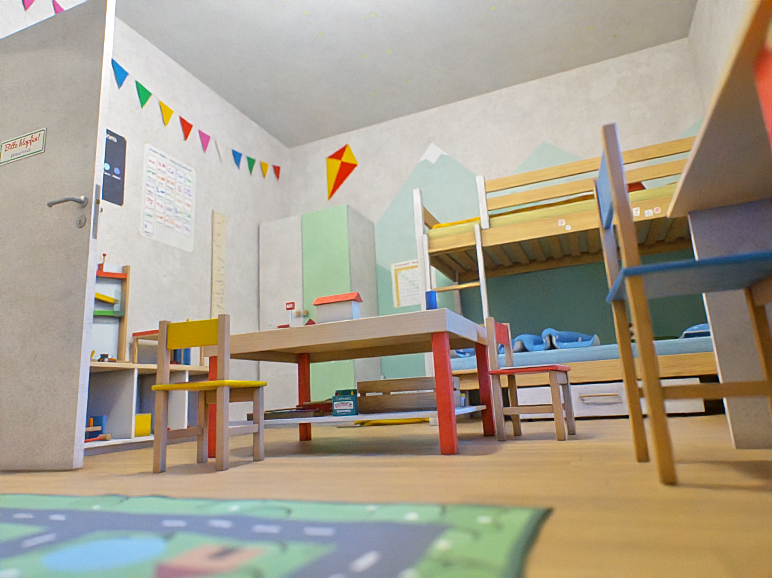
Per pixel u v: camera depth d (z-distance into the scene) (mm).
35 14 2924
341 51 3950
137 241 3381
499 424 1989
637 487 943
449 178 4609
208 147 4187
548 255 4002
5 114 2352
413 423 3643
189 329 1682
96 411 2810
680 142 2989
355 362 4044
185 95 4013
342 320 1886
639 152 3069
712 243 1481
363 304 4342
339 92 4472
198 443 1838
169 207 3690
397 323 1766
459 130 4657
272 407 4230
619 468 1170
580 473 1133
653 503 811
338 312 1899
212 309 3947
